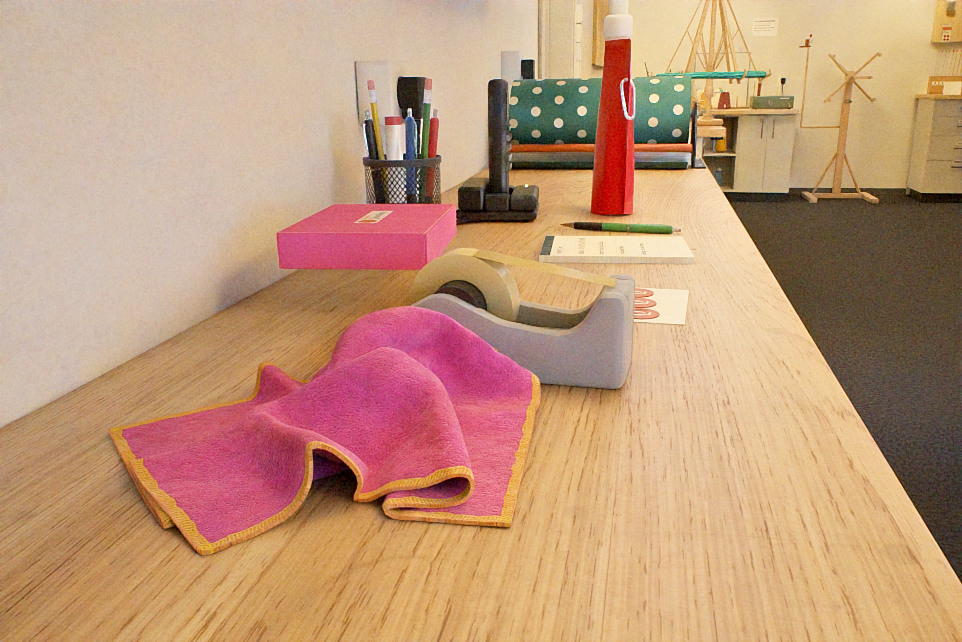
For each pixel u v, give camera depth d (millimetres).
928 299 3931
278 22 717
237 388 468
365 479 350
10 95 422
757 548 298
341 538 311
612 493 340
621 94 971
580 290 671
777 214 6449
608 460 370
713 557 293
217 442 367
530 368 461
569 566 290
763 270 728
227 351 534
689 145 1545
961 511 2024
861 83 7094
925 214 6310
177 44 567
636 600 270
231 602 273
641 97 1574
